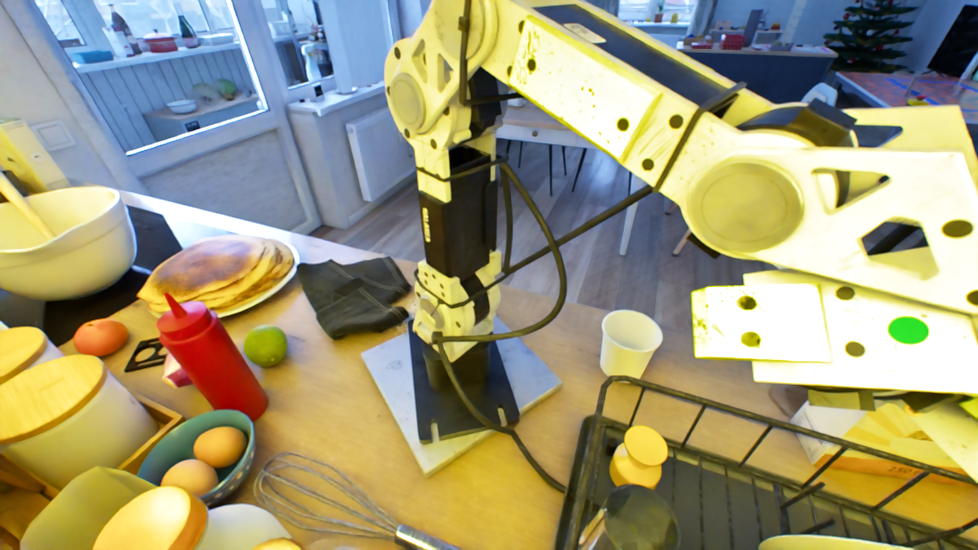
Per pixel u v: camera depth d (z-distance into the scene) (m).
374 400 0.525
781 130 0.154
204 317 0.414
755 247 0.166
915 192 0.127
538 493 0.427
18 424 0.361
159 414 0.478
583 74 0.190
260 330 0.557
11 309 0.680
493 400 0.496
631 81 0.176
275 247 0.756
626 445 0.378
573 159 3.586
